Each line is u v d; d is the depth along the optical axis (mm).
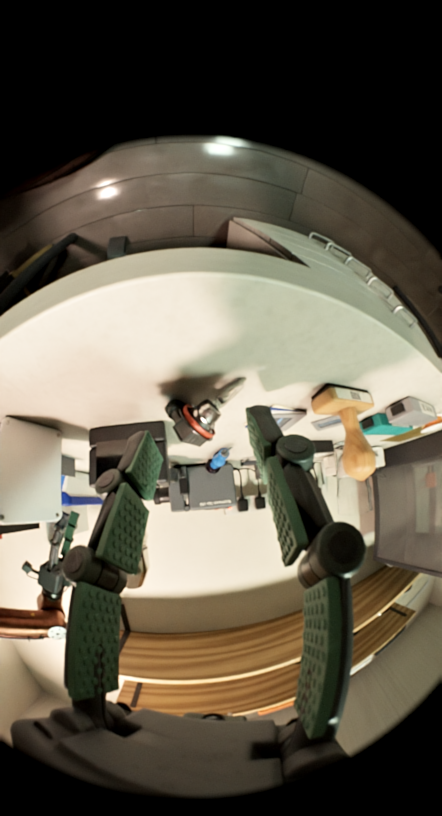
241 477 584
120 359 82
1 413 94
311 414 170
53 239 173
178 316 60
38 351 58
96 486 81
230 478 405
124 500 74
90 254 307
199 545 597
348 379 98
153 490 101
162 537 603
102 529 64
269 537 597
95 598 50
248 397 136
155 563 589
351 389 105
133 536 74
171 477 303
